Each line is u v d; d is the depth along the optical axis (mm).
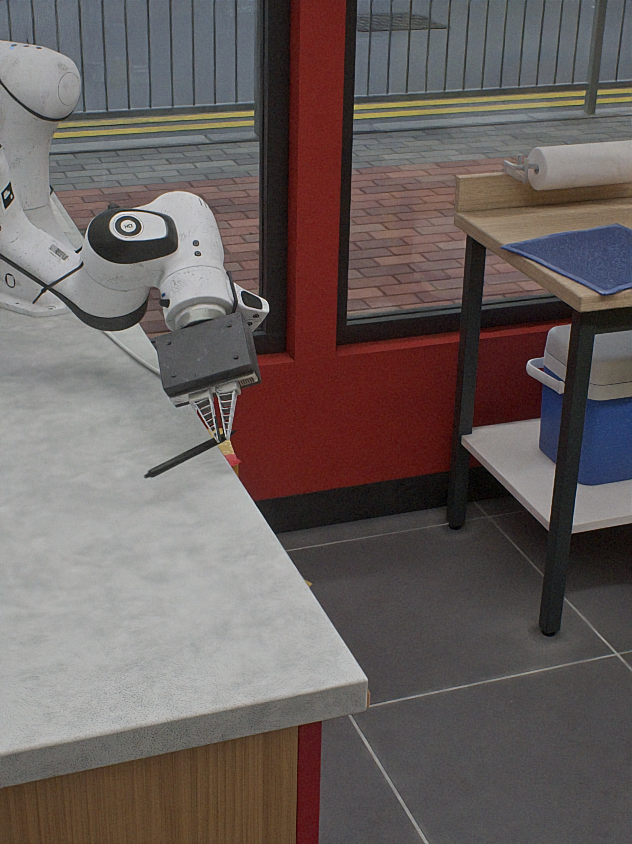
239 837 1338
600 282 2640
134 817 1282
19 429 1750
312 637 1349
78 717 1229
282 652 1325
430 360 3281
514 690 2789
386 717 2701
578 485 3038
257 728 1269
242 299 1708
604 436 2984
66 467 1660
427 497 3444
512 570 3205
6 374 1905
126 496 1598
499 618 3024
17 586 1420
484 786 2525
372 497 3386
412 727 2675
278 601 1405
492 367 3351
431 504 3458
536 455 3166
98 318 1755
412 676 2824
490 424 3421
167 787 1281
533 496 2988
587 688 2800
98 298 1725
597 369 2911
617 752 2620
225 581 1437
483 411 3397
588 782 2541
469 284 3087
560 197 3122
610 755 2612
